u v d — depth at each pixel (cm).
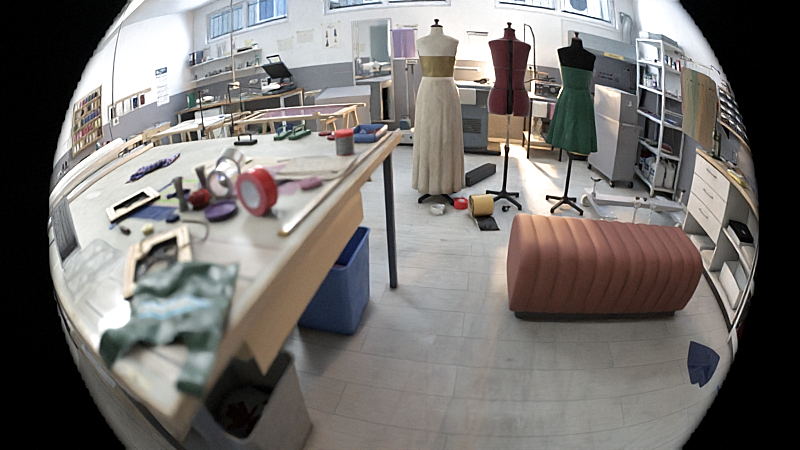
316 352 162.9
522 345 161.8
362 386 144.8
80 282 59.8
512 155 437.2
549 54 413.3
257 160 140.3
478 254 237.2
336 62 481.9
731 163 170.9
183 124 356.0
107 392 107.6
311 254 110.3
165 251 75.7
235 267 69.2
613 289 151.5
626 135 315.1
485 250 241.2
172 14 405.3
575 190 333.9
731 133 163.8
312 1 438.1
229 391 118.8
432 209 291.0
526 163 408.7
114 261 70.8
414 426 125.4
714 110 181.1
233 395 111.6
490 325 176.6
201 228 86.8
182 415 37.8
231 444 54.0
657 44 262.6
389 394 140.8
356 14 440.2
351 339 171.4
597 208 265.2
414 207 305.1
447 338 170.3
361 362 157.7
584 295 157.0
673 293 145.4
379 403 136.4
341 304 161.5
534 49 394.5
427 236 260.8
